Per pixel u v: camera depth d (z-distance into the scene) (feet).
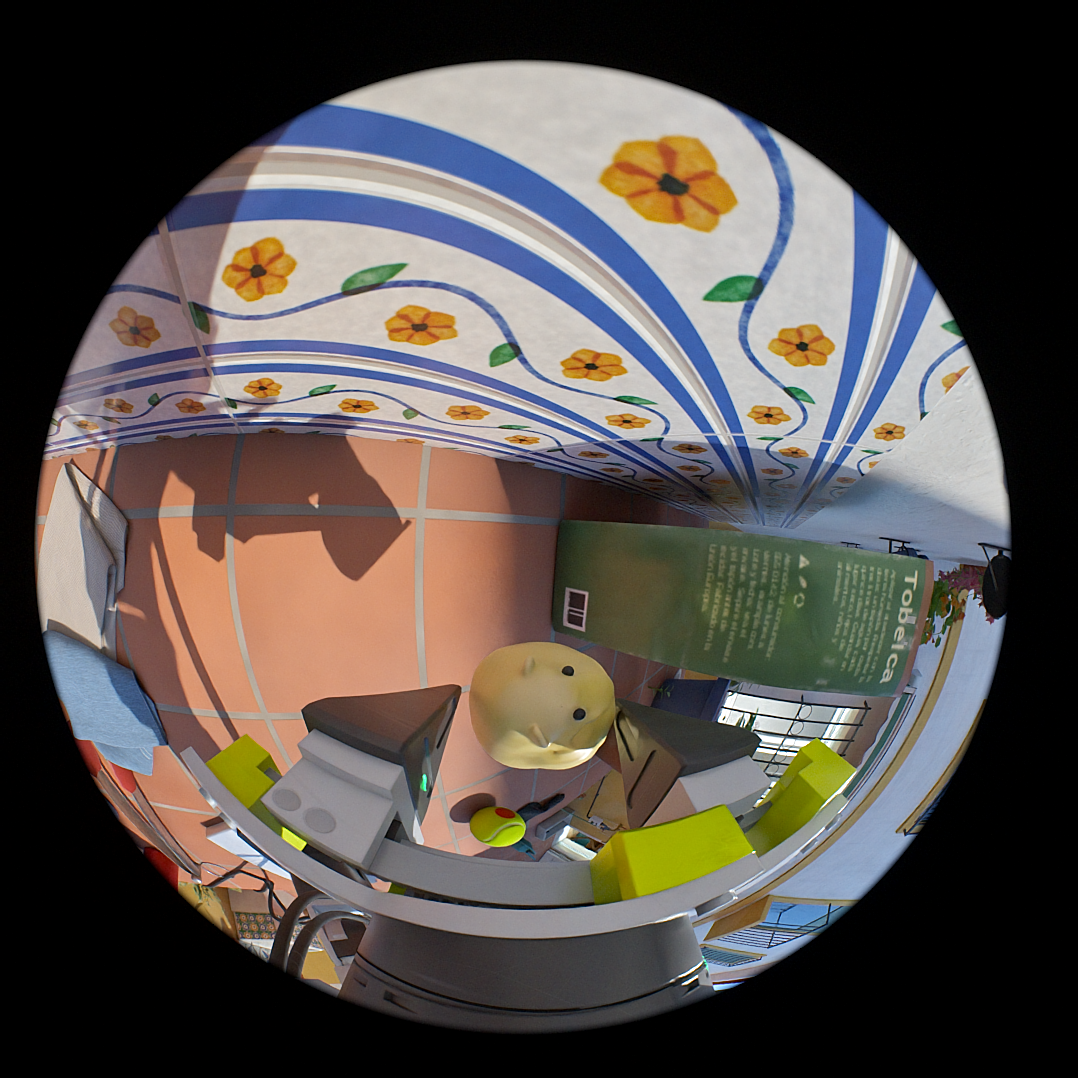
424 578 0.669
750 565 0.514
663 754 0.166
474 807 0.812
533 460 0.771
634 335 0.188
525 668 0.280
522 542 0.859
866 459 0.171
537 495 0.882
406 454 0.609
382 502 0.586
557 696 0.263
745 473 0.551
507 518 0.816
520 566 0.862
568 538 0.904
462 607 0.745
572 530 0.898
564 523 0.924
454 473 0.696
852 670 0.241
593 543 0.838
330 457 0.491
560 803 1.252
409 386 0.317
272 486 0.408
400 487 0.610
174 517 0.218
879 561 0.218
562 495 0.954
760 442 0.340
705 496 1.021
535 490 0.875
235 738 0.279
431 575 0.681
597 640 0.832
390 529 0.604
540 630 0.943
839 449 0.209
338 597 0.531
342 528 0.530
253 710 0.348
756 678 0.473
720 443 0.409
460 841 0.766
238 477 0.344
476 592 0.770
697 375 0.225
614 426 0.444
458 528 0.719
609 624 0.797
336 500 0.514
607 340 0.206
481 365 0.275
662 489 1.025
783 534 3.383
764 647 0.468
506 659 0.329
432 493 0.664
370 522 0.572
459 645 0.746
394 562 0.617
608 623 0.800
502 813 0.764
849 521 0.843
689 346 0.179
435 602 0.693
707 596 0.595
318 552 0.496
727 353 0.165
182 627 0.229
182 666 0.207
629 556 0.755
